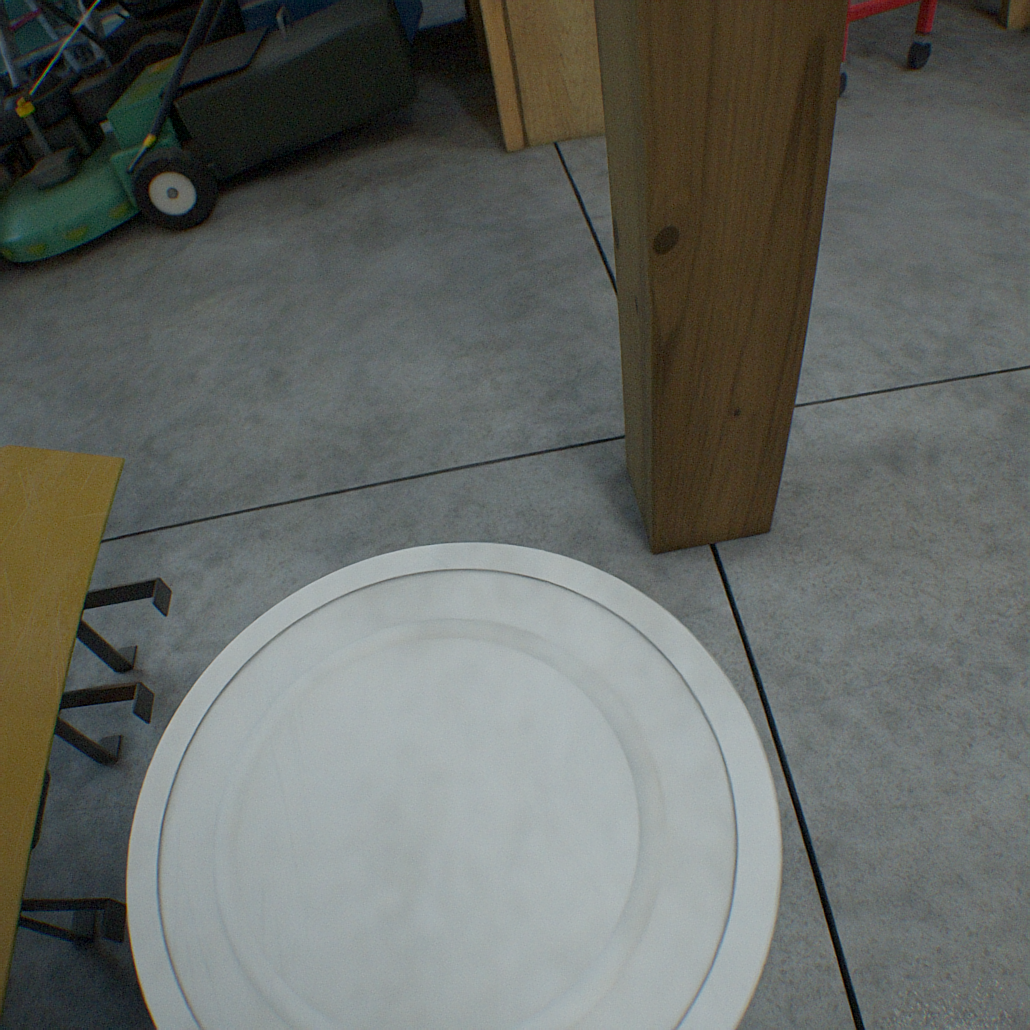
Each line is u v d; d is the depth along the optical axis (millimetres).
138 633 881
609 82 516
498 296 1183
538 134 1507
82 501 584
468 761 337
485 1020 266
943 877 563
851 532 798
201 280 1411
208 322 1302
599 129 1508
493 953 282
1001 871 554
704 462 713
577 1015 261
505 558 402
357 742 352
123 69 1533
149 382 1218
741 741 318
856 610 739
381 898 303
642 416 712
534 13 1302
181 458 1074
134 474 1072
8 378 1343
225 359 1214
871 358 962
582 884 294
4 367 1376
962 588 729
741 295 563
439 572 407
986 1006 495
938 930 538
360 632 391
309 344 1193
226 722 370
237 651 394
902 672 687
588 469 921
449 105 1771
